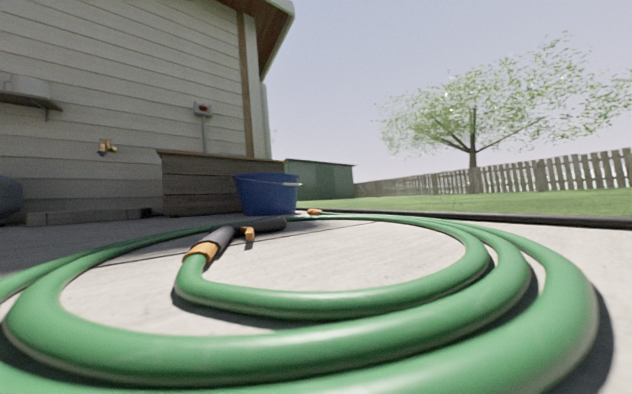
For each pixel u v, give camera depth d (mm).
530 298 98
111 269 172
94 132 1006
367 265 155
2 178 706
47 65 940
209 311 99
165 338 66
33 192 874
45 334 72
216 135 1342
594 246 180
